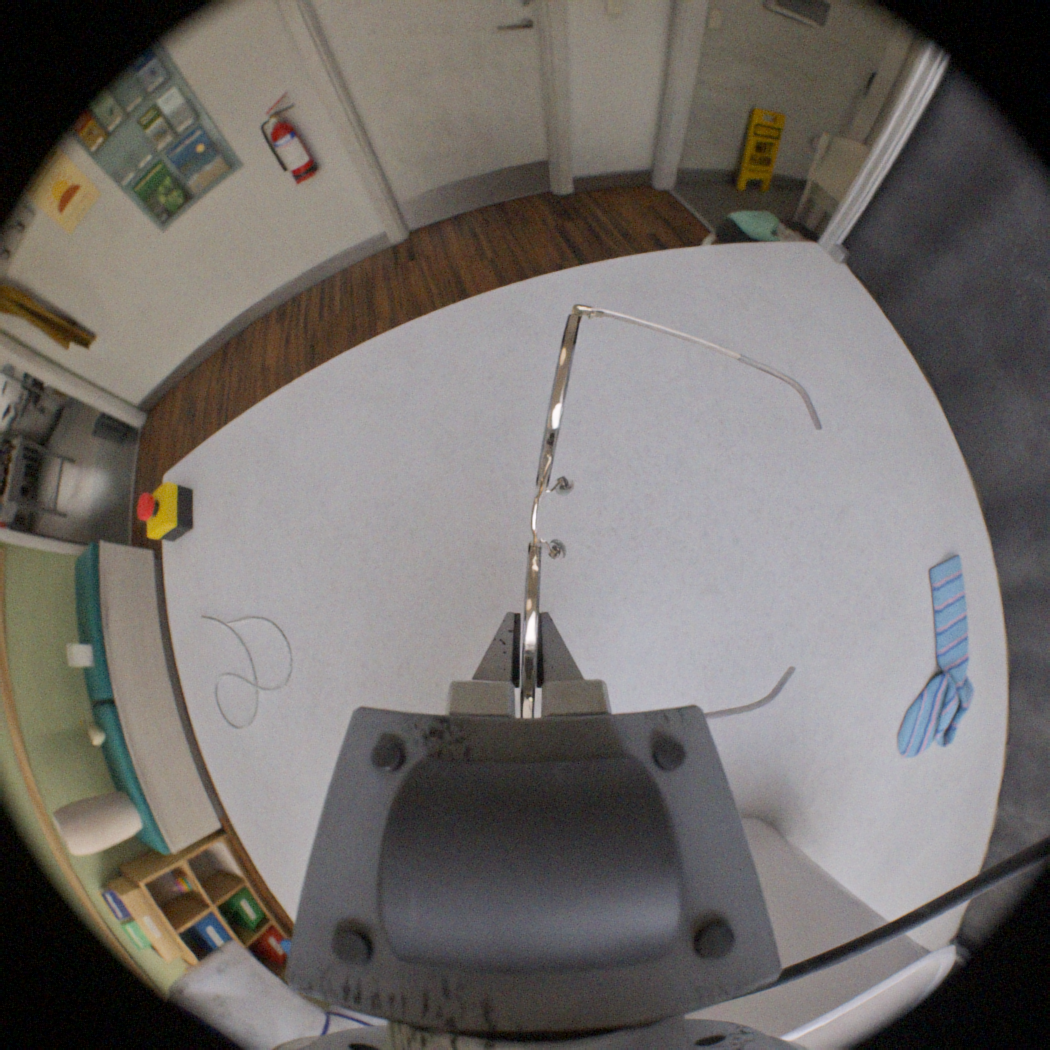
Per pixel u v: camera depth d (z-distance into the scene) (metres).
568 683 0.082
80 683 0.635
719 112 0.979
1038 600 0.182
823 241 0.390
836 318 0.368
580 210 1.438
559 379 0.090
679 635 0.307
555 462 0.348
